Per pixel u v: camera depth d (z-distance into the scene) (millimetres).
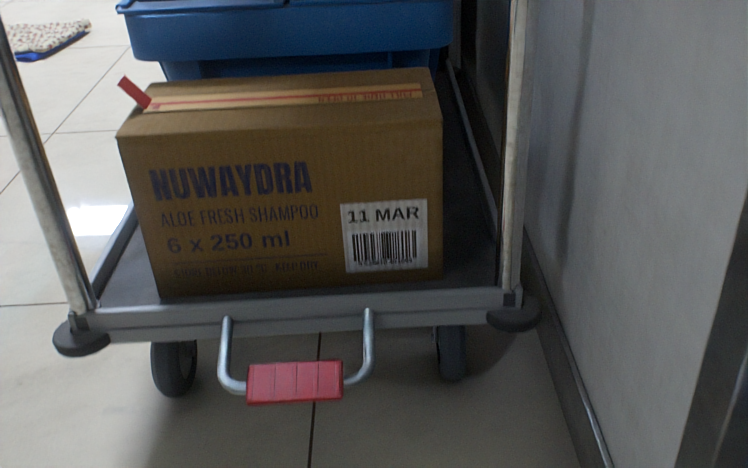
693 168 437
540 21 823
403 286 738
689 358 458
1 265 1078
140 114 678
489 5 1183
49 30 2106
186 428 786
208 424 789
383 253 720
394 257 723
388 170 669
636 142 533
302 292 737
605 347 637
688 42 435
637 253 543
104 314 691
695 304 445
